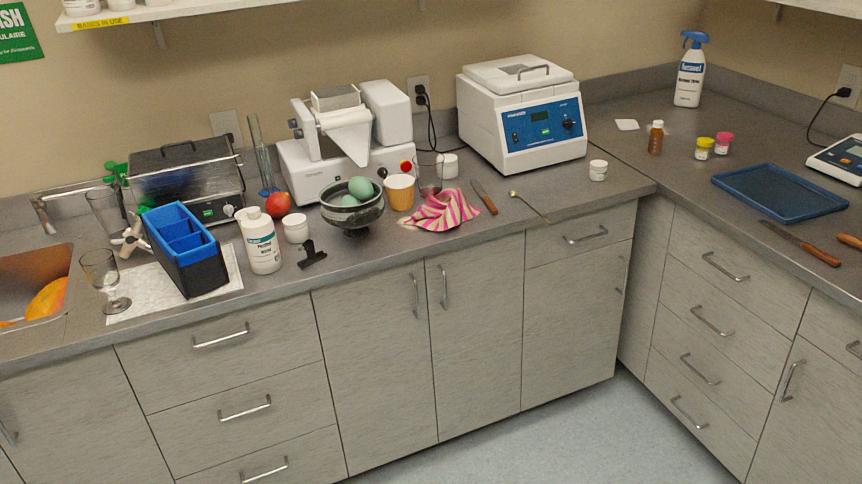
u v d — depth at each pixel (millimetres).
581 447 2092
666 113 2238
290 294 1508
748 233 1534
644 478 1976
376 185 1617
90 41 1622
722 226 1603
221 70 1785
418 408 1895
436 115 2121
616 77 2345
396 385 1808
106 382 1427
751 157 1894
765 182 1754
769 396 1635
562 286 1882
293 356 1605
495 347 1897
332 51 1884
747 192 1703
